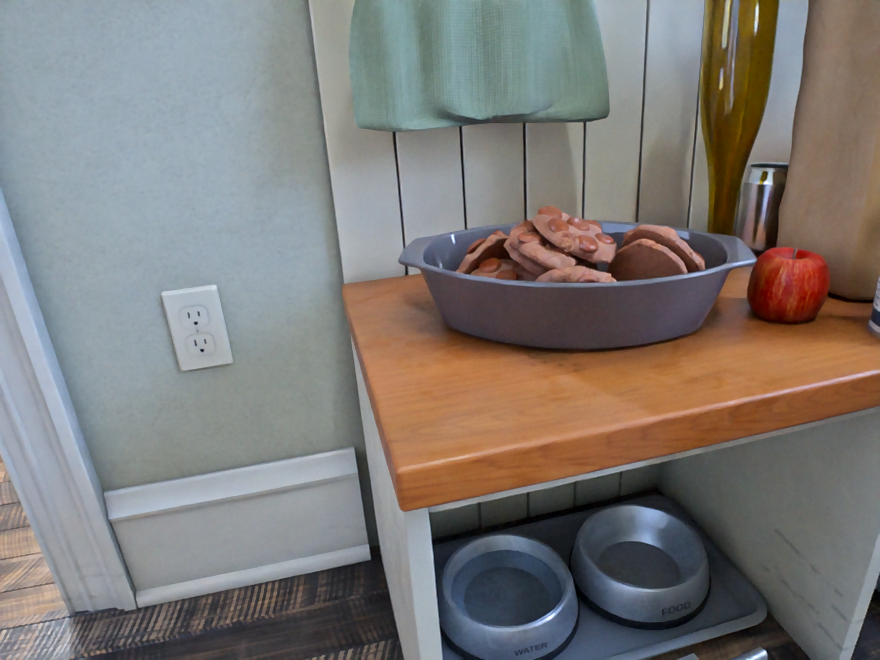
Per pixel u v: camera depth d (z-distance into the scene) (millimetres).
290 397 873
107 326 775
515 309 564
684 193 885
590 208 859
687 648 793
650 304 544
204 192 744
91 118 684
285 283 810
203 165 732
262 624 873
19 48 642
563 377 541
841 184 637
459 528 1018
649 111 826
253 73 708
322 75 713
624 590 819
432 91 682
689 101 834
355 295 766
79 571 878
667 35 792
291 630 861
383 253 812
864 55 583
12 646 852
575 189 843
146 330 789
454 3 650
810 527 735
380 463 640
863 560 660
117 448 839
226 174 742
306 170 763
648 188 868
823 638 735
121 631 871
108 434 828
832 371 519
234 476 888
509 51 678
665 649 775
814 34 632
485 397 518
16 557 1021
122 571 880
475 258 640
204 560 922
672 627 819
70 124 681
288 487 903
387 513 656
